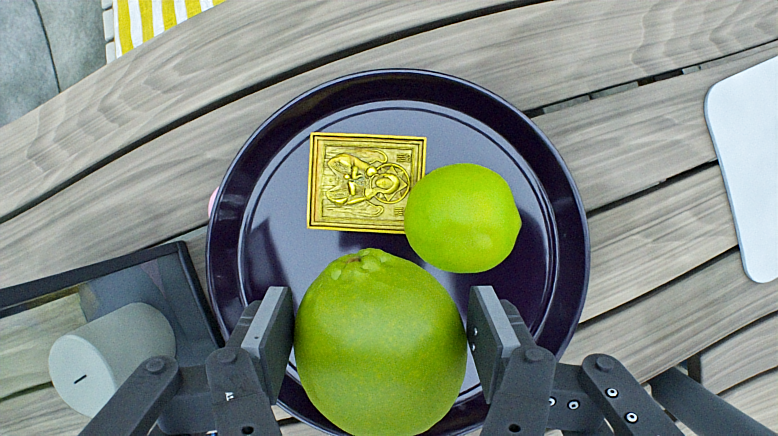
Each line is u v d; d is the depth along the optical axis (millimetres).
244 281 288
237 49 275
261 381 103
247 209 283
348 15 272
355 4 271
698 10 266
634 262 288
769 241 280
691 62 271
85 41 984
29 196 287
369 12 272
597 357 95
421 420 124
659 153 279
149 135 287
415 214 233
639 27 269
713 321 292
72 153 283
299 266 285
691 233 285
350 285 125
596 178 282
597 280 289
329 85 252
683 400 273
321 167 275
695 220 284
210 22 273
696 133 277
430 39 273
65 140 282
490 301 126
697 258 287
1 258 294
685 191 282
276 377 114
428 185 233
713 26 267
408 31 280
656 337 294
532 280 285
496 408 75
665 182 298
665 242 286
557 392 92
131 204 287
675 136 277
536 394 84
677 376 300
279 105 279
